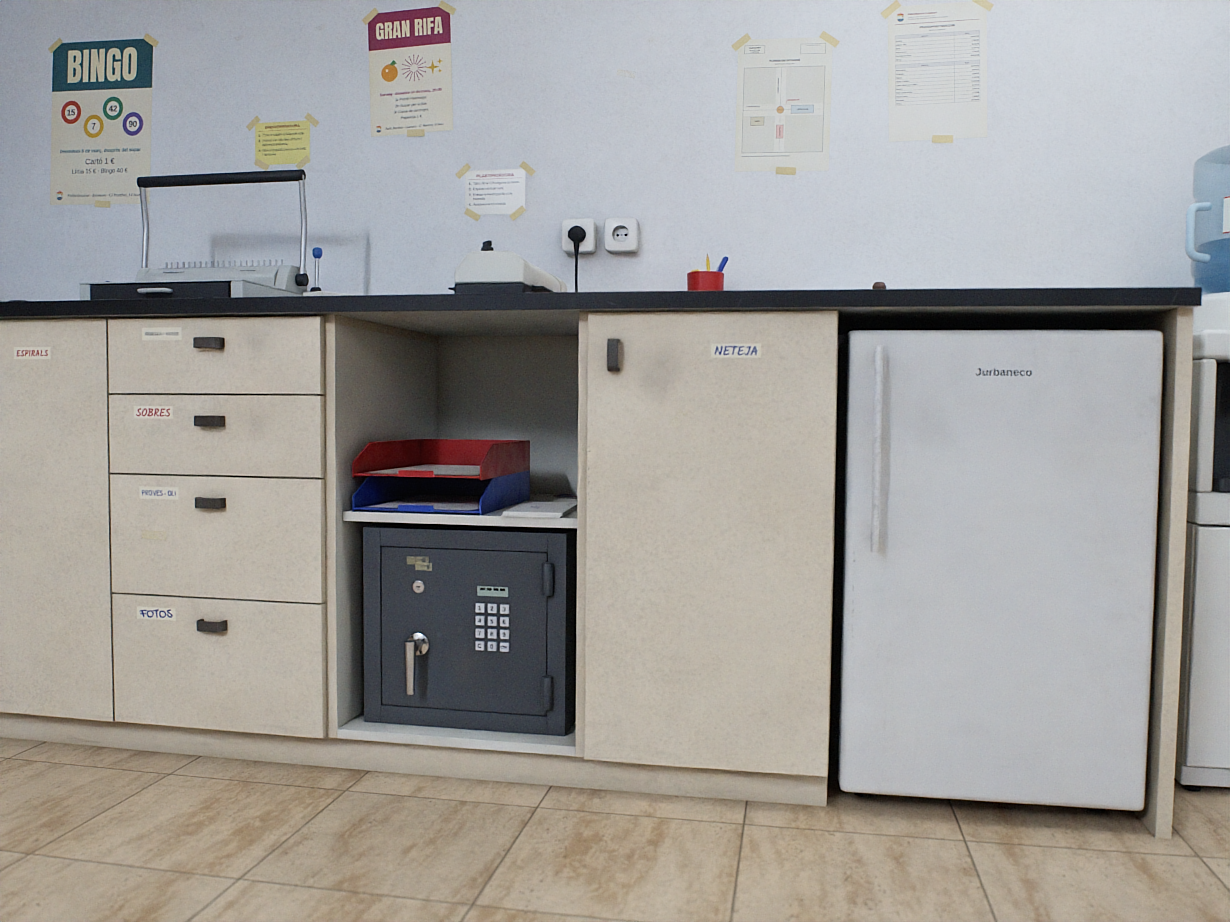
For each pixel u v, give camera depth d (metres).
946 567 1.679
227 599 1.913
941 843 1.616
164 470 1.918
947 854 1.575
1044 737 1.663
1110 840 1.625
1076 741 1.654
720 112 2.276
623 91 2.314
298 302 1.828
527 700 1.883
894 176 2.214
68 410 1.951
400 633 1.922
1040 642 1.657
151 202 2.545
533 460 2.370
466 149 2.388
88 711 1.974
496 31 2.362
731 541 1.728
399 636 1.923
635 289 2.331
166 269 2.204
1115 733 1.642
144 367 1.916
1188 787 1.842
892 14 2.198
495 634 1.883
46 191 2.599
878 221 2.225
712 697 1.746
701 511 1.734
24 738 2.063
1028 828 1.675
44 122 2.592
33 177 2.605
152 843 1.581
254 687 1.905
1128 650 1.633
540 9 2.340
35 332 1.956
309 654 1.881
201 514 1.908
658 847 1.597
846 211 2.237
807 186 2.249
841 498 1.899
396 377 2.152
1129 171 2.126
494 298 1.761
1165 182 2.114
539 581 1.867
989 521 1.663
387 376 2.105
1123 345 1.612
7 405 1.976
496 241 2.385
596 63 2.322
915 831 1.664
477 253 1.855
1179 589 1.609
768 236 2.270
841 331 2.141
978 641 1.675
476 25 2.370
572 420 2.349
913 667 1.697
